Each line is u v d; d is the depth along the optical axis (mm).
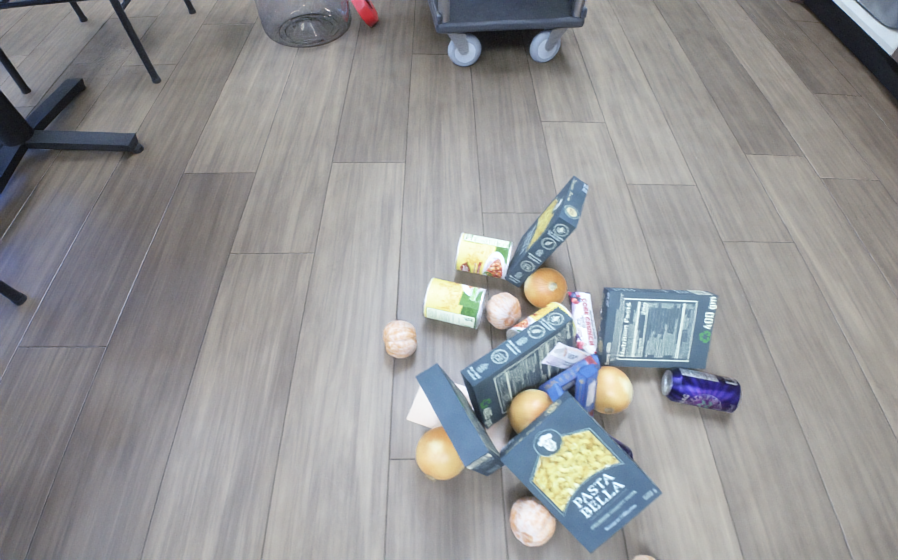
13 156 1008
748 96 1313
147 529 647
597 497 621
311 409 757
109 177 1046
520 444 625
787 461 730
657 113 1243
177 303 861
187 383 774
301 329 839
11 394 749
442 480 702
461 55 1295
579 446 619
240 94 1236
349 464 710
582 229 995
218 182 1043
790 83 1366
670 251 969
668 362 779
